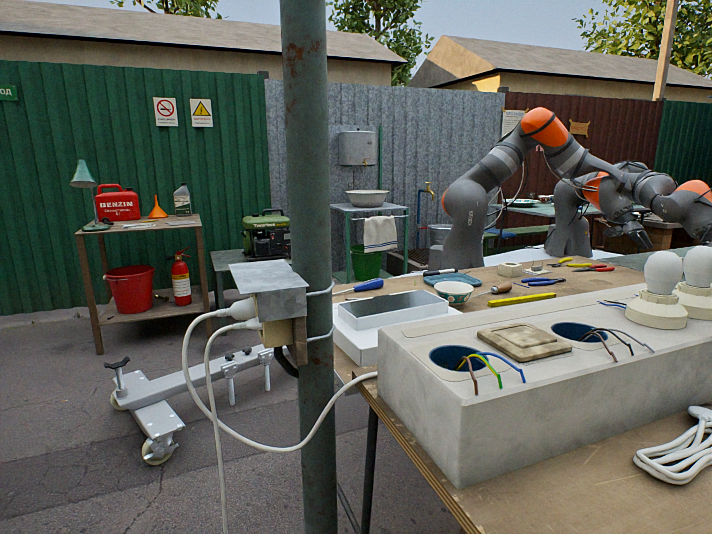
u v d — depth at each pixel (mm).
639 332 556
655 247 3842
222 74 3209
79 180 2257
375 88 3693
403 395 523
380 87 3704
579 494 420
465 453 419
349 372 802
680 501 409
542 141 1702
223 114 3277
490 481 438
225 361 2078
